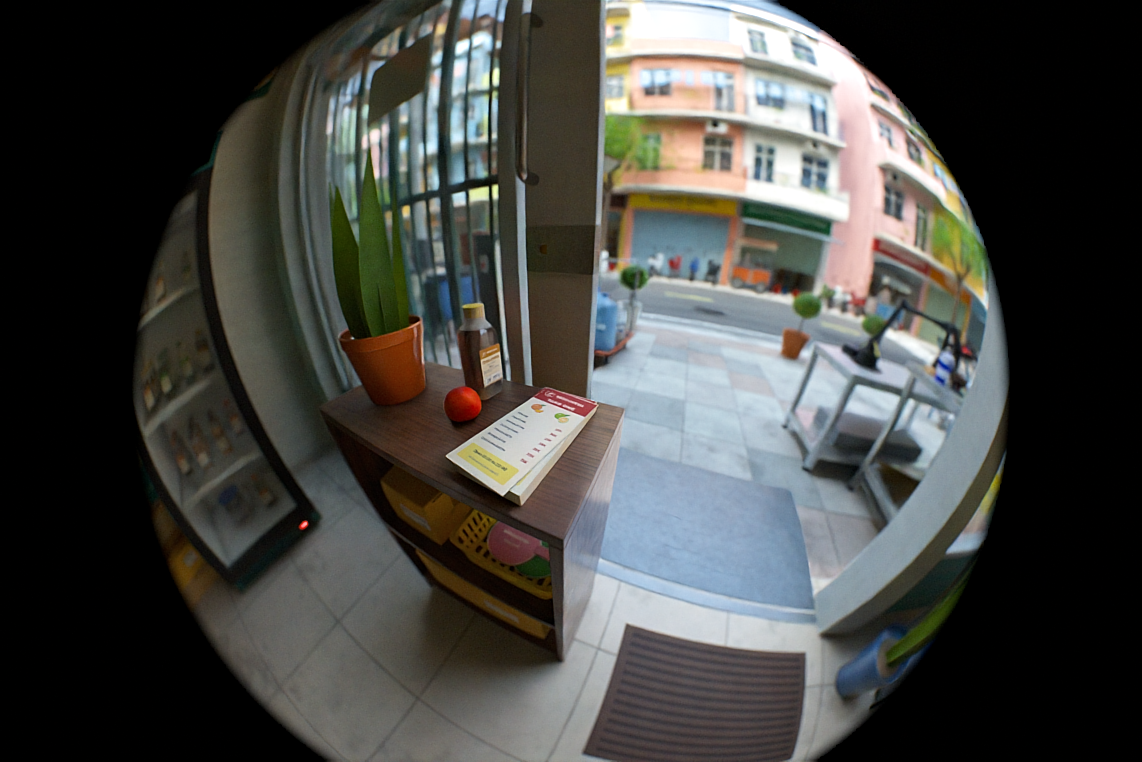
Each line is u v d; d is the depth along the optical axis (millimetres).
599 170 361
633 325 3554
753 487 1194
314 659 445
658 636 670
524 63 261
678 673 562
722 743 340
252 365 868
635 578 850
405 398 441
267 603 528
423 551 525
